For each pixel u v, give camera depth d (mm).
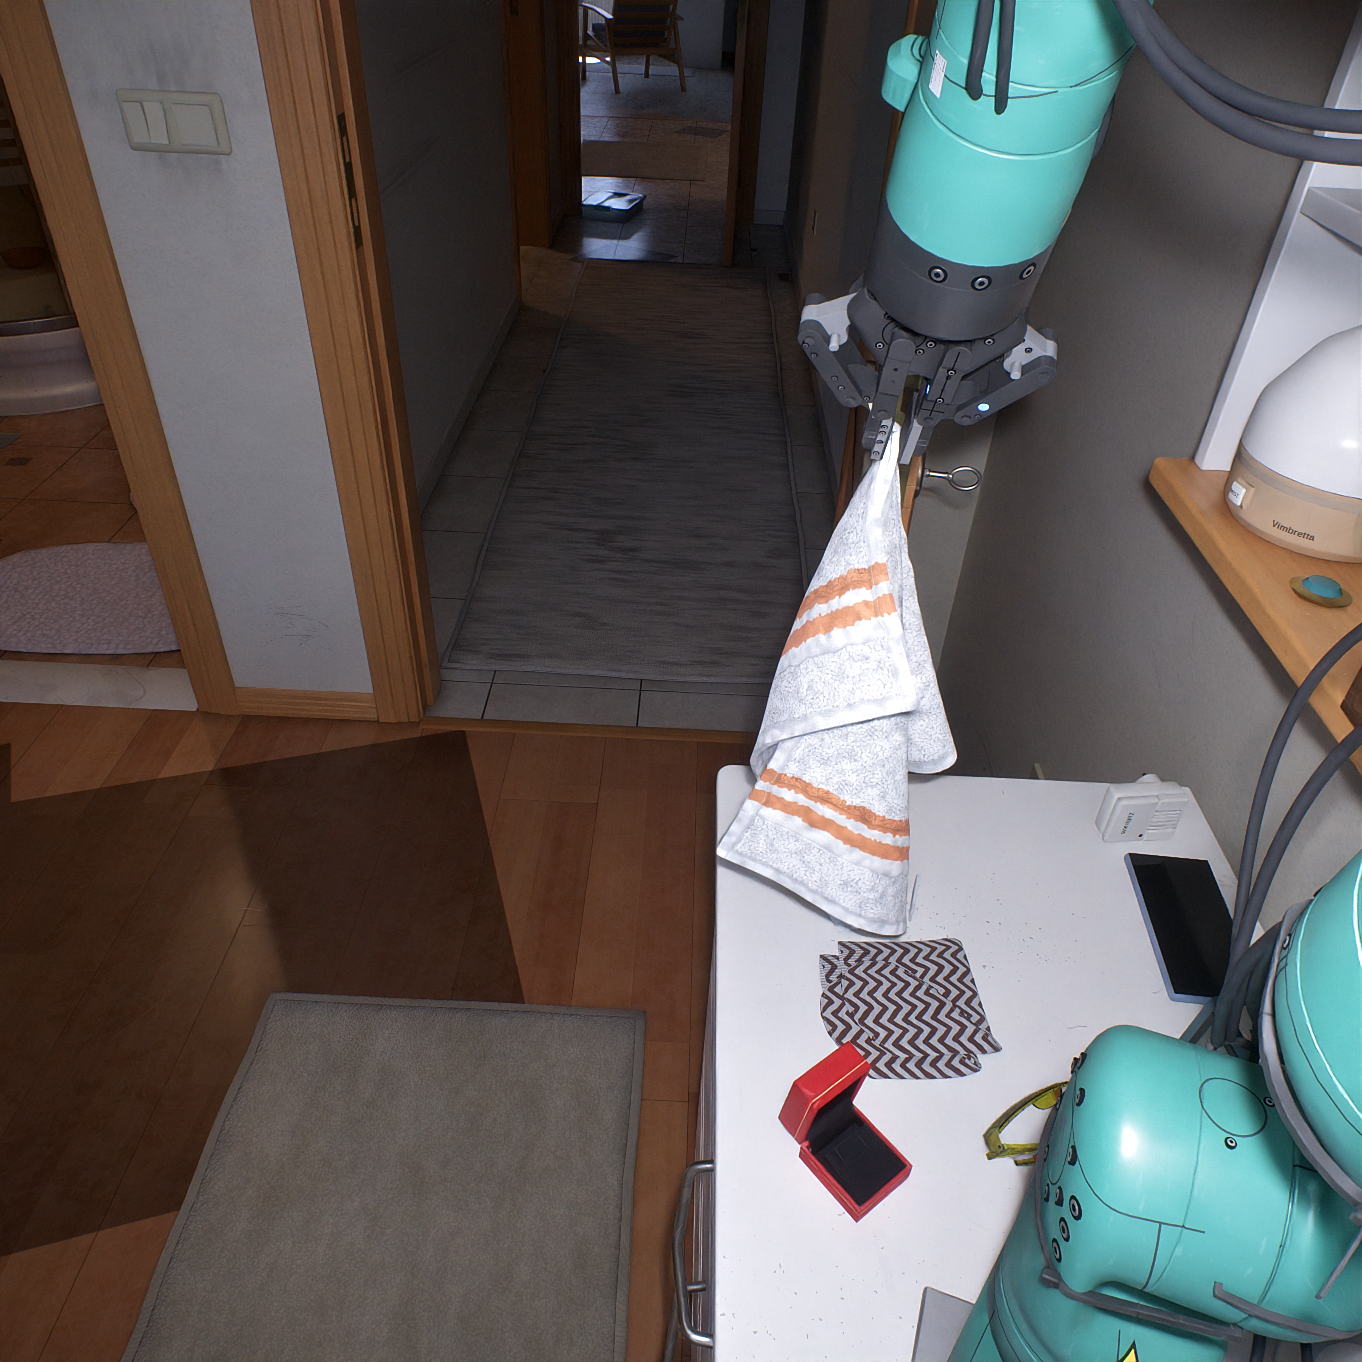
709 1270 897
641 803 2046
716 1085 743
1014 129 365
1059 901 890
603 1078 1568
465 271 3377
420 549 2081
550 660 2401
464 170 3294
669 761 2147
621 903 1844
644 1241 1387
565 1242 1377
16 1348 1260
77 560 2658
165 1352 1258
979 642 1818
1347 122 204
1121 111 1306
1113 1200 364
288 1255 1351
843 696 626
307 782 2057
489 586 2640
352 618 2075
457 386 3342
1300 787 863
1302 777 861
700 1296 1035
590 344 4042
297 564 2002
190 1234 1368
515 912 1819
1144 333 1207
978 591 1840
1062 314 1482
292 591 2040
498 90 3763
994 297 435
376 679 2143
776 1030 779
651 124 7799
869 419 561
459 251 3280
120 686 2265
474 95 3383
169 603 2051
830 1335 616
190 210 1617
